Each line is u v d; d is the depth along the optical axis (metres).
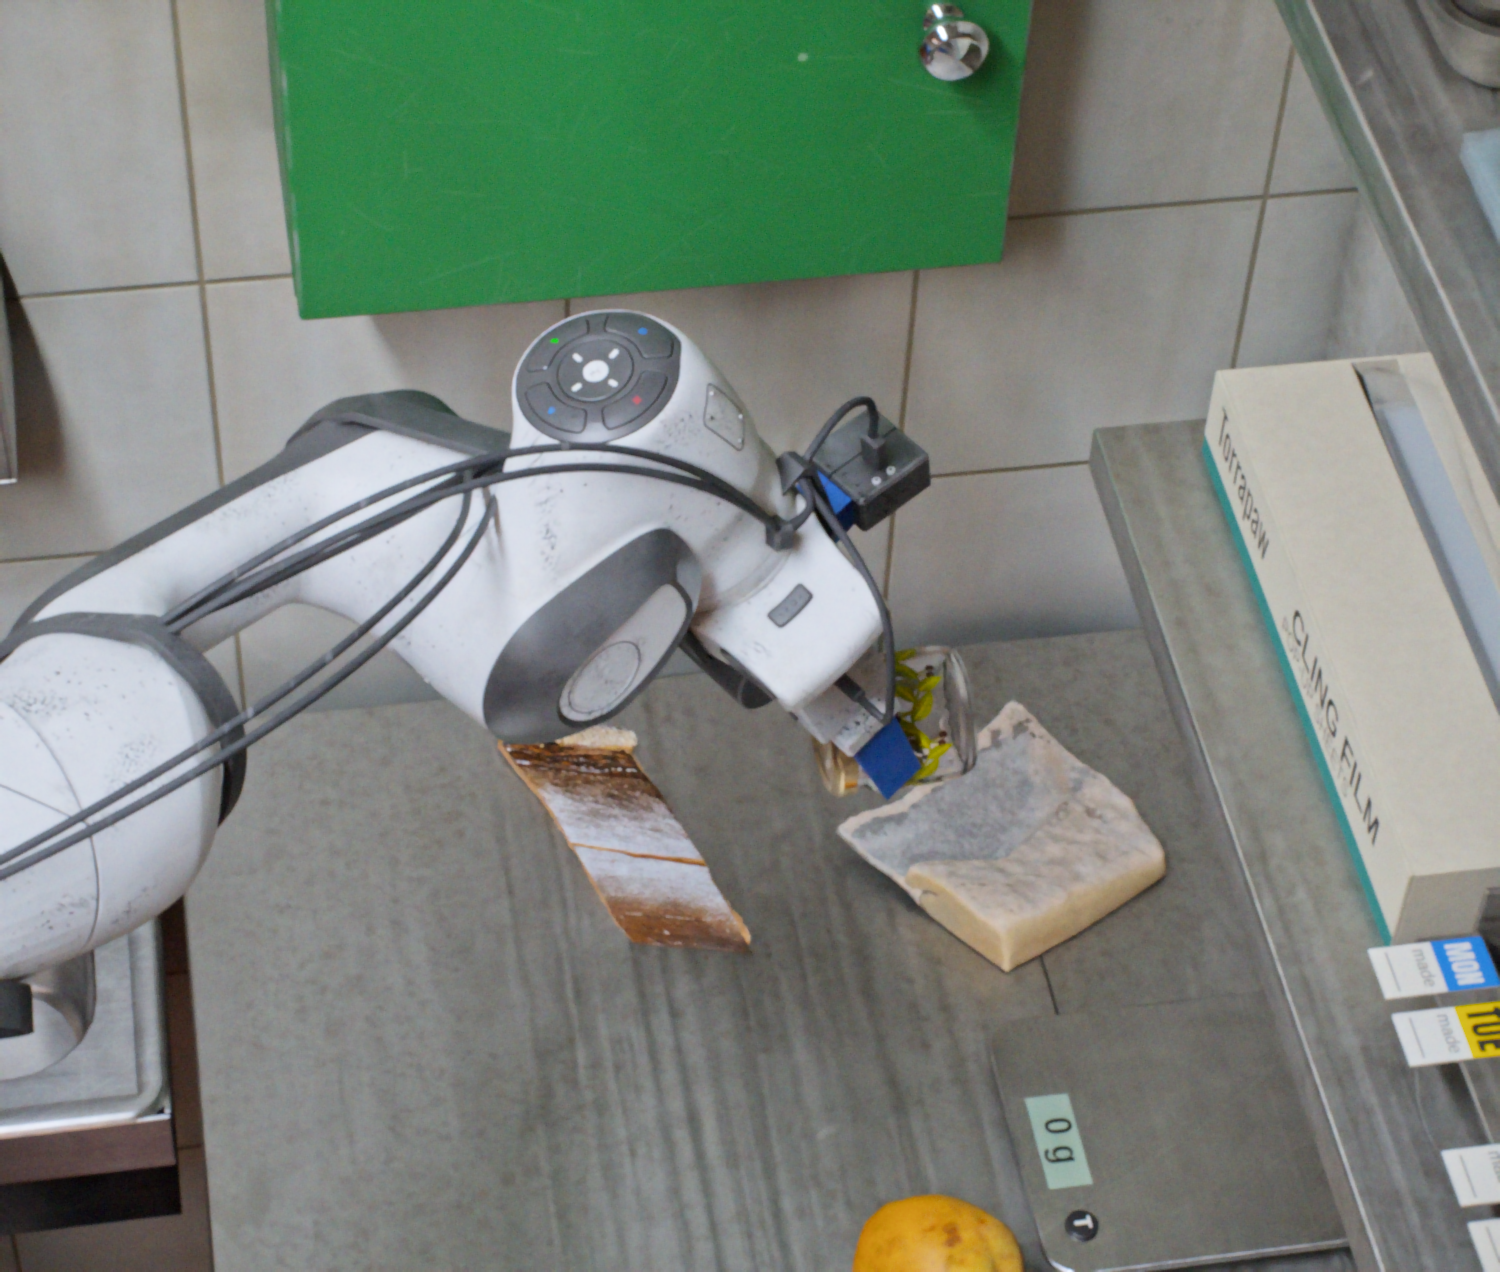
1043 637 2.237
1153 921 2.039
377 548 1.467
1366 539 1.508
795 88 1.682
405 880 2.038
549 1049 1.959
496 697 1.440
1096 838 2.045
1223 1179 1.896
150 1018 1.970
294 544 1.340
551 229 1.721
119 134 1.824
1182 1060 1.949
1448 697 1.447
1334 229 2.020
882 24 1.663
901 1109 1.941
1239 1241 1.869
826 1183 1.905
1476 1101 1.325
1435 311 1.153
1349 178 1.993
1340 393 1.571
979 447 2.101
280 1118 1.920
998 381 2.063
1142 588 1.562
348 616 1.505
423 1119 1.923
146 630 1.331
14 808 1.256
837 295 1.992
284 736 2.110
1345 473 1.536
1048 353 2.053
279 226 1.886
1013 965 2.008
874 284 1.990
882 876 2.054
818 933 2.023
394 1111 1.926
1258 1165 1.903
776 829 2.075
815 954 2.012
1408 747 1.427
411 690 2.172
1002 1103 1.928
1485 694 1.449
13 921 1.258
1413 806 1.405
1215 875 2.064
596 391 1.422
